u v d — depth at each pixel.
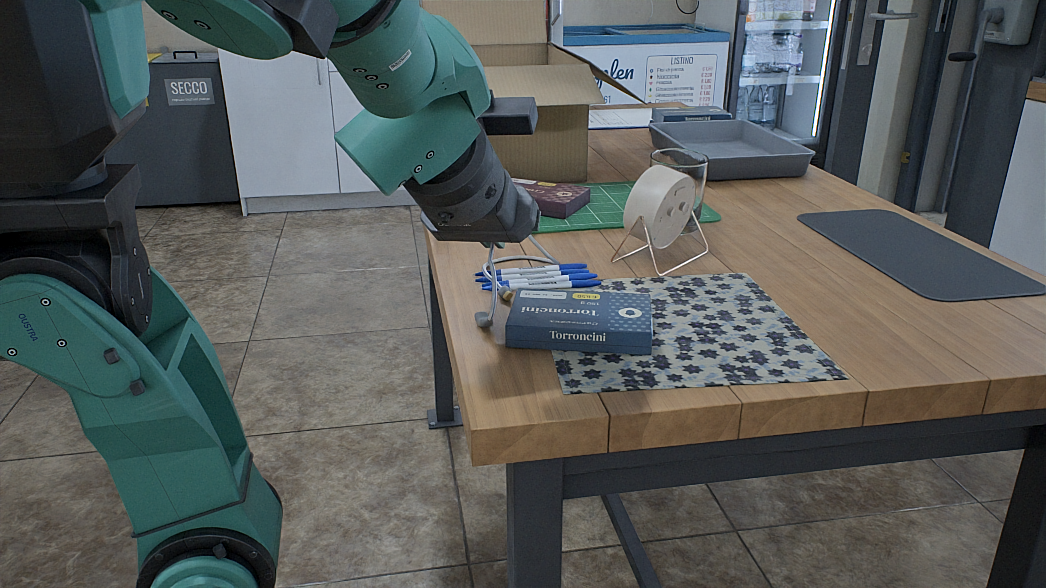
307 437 2.259
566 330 0.816
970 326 0.880
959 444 0.921
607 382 0.767
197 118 4.115
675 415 0.726
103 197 0.711
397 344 2.788
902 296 0.956
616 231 1.179
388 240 3.785
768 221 1.219
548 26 2.354
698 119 1.731
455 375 0.829
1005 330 0.871
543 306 0.866
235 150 3.980
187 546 0.859
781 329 0.872
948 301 0.939
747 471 0.884
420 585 1.733
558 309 0.858
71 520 1.941
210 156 4.197
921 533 1.885
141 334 0.811
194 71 4.028
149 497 0.844
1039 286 0.976
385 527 1.907
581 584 1.734
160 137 4.120
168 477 0.839
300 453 2.188
